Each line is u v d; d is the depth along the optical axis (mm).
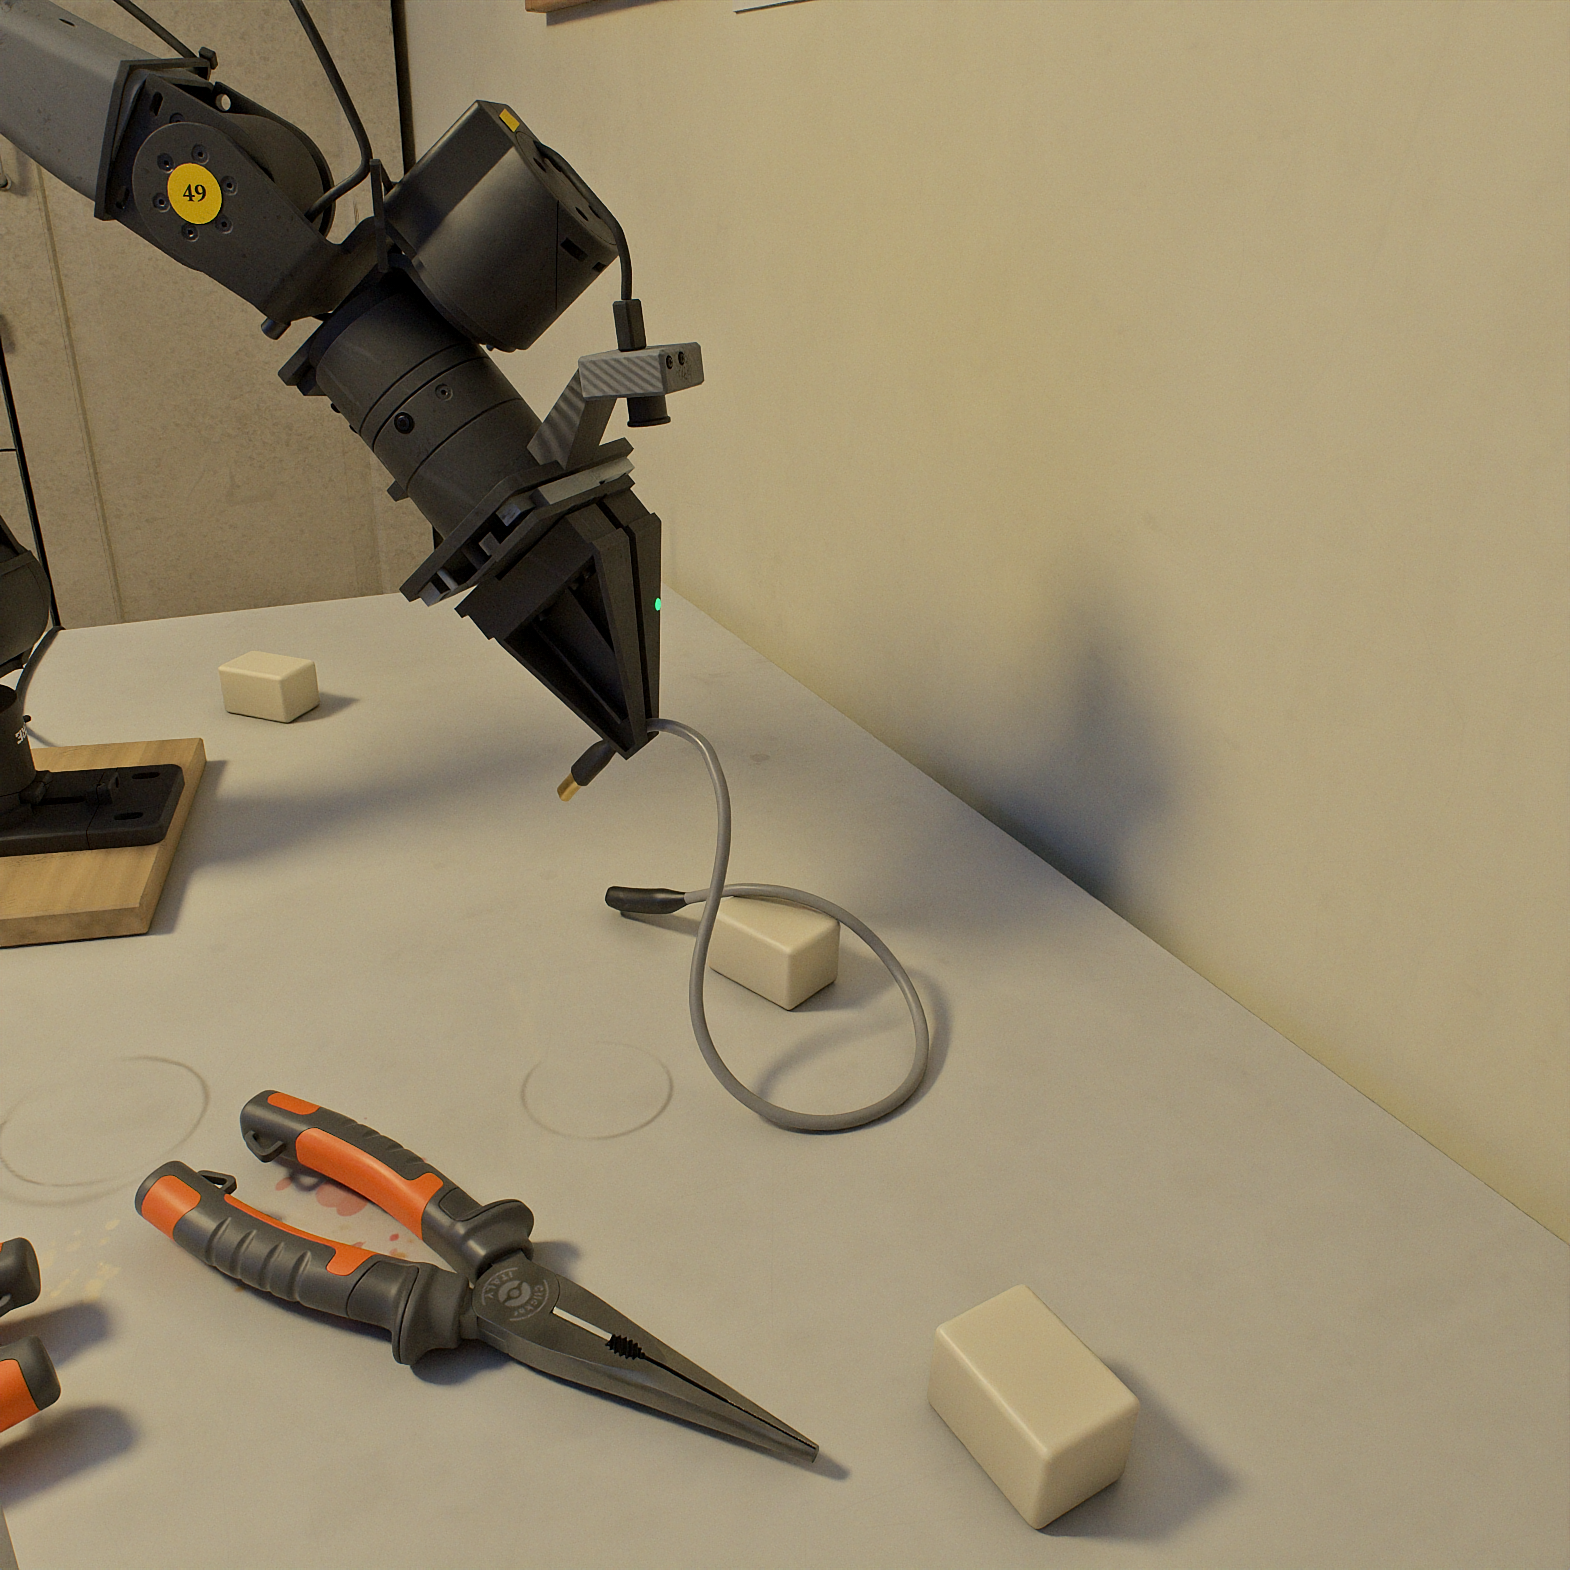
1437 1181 470
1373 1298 420
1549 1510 352
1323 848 539
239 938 587
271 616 987
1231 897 593
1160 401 579
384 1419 367
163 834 632
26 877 595
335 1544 333
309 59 1580
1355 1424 376
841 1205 450
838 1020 548
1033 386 656
